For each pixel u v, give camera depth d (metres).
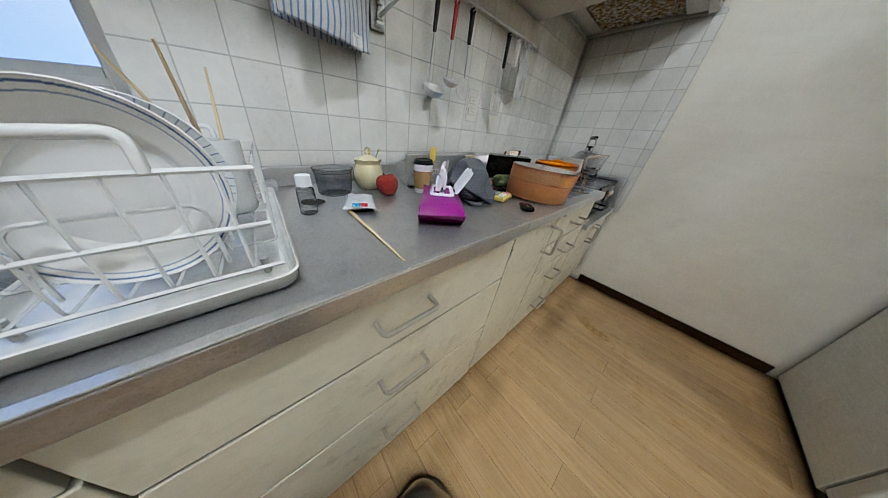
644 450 0.741
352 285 0.245
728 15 0.878
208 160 0.183
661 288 1.311
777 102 0.840
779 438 0.778
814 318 0.885
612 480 0.667
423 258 0.310
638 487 0.653
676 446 0.754
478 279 0.505
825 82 0.741
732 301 1.082
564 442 0.756
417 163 0.605
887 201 0.696
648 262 1.334
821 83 0.748
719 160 1.011
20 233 0.141
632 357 1.092
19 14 0.335
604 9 1.011
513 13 0.866
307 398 0.308
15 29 0.339
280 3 0.383
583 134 1.443
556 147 1.601
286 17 0.419
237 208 0.333
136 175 0.140
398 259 0.309
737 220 1.009
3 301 0.168
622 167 1.322
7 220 0.136
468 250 0.367
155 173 0.146
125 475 0.188
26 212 0.143
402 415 0.612
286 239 0.320
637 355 1.105
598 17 1.083
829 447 0.654
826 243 0.823
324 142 0.652
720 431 0.800
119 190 0.168
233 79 0.474
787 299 0.936
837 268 0.813
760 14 0.814
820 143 0.783
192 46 0.417
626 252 1.416
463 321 0.571
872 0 0.624
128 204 0.174
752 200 0.958
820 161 0.793
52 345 0.138
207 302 0.189
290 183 0.634
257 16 0.452
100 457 0.168
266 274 0.251
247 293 0.209
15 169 0.133
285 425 0.303
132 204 0.176
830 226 0.807
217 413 0.223
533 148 1.474
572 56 1.274
